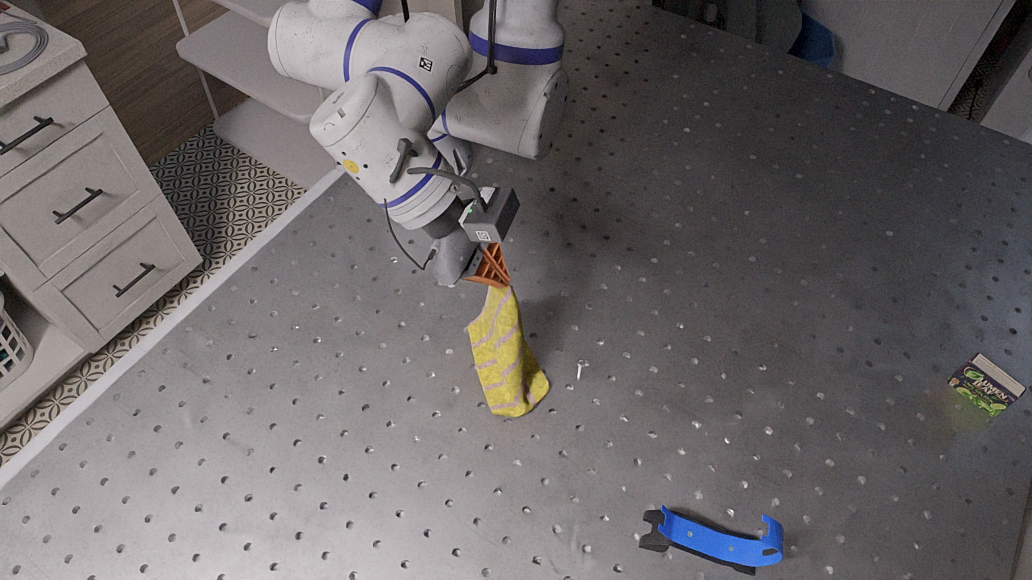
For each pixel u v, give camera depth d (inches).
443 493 38.82
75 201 67.07
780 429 41.23
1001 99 95.88
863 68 102.24
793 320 45.80
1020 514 38.23
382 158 29.85
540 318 45.72
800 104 58.71
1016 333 45.34
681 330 45.27
